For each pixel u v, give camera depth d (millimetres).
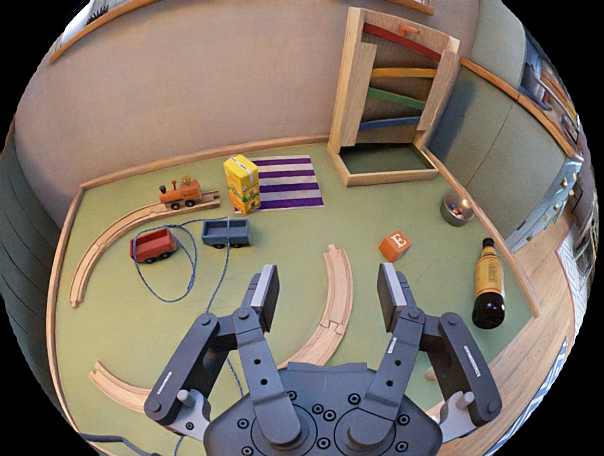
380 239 443
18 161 292
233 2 319
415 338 83
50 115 304
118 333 295
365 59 380
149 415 57
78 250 380
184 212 455
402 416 56
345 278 376
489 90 472
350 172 553
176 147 543
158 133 495
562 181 405
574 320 662
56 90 269
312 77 506
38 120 282
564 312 774
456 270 404
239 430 58
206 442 53
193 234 428
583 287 825
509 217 525
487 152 559
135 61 342
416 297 369
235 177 391
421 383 277
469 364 66
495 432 442
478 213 492
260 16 360
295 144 623
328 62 482
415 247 435
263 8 347
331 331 321
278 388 67
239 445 52
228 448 51
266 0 333
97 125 407
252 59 434
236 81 464
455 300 364
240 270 389
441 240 449
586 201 1191
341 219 470
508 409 515
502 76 418
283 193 505
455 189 555
